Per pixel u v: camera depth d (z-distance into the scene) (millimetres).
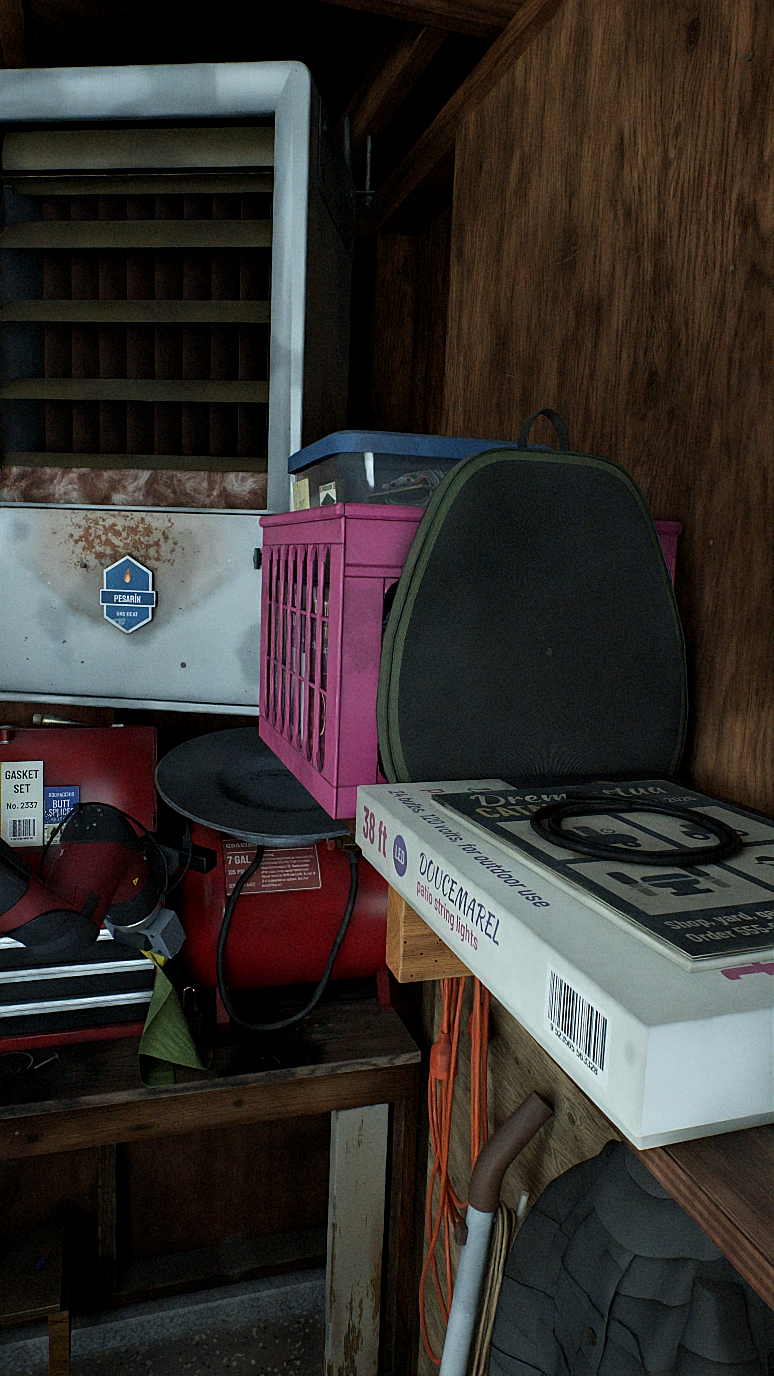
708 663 809
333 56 1635
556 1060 410
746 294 759
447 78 1583
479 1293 1056
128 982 1468
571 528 766
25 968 1411
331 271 1401
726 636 785
